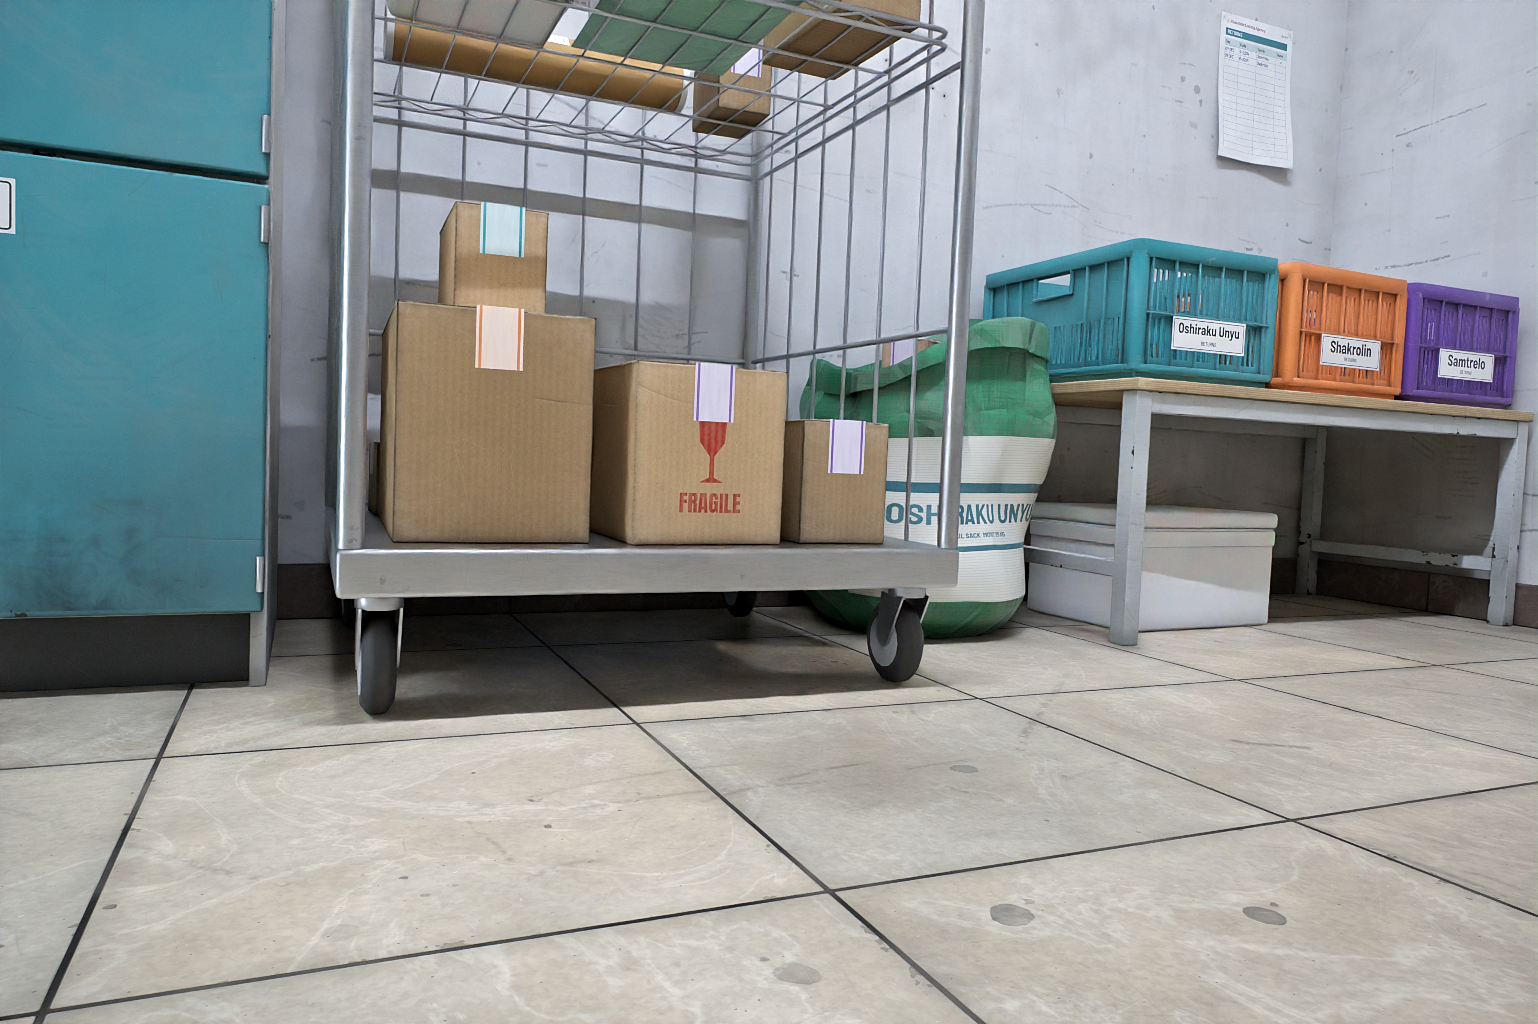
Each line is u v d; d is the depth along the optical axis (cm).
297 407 146.8
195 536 101.9
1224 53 213.1
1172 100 208.5
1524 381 192.9
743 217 172.5
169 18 98.1
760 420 109.7
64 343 96.4
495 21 118.1
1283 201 222.9
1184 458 216.2
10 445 95.2
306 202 145.5
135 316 98.6
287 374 146.0
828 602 159.1
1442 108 207.6
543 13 115.3
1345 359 171.4
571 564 98.6
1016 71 192.7
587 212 161.8
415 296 152.2
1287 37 220.1
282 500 146.8
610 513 111.4
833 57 124.8
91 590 98.6
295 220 145.1
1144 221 207.6
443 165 152.6
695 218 164.8
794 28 120.1
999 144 192.2
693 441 106.7
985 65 189.8
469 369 98.6
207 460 101.9
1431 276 209.1
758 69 145.6
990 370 152.3
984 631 155.3
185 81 99.0
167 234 99.2
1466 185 203.1
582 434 103.2
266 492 106.3
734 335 173.2
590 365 103.0
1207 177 213.6
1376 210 220.1
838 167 179.0
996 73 190.9
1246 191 218.3
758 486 110.1
